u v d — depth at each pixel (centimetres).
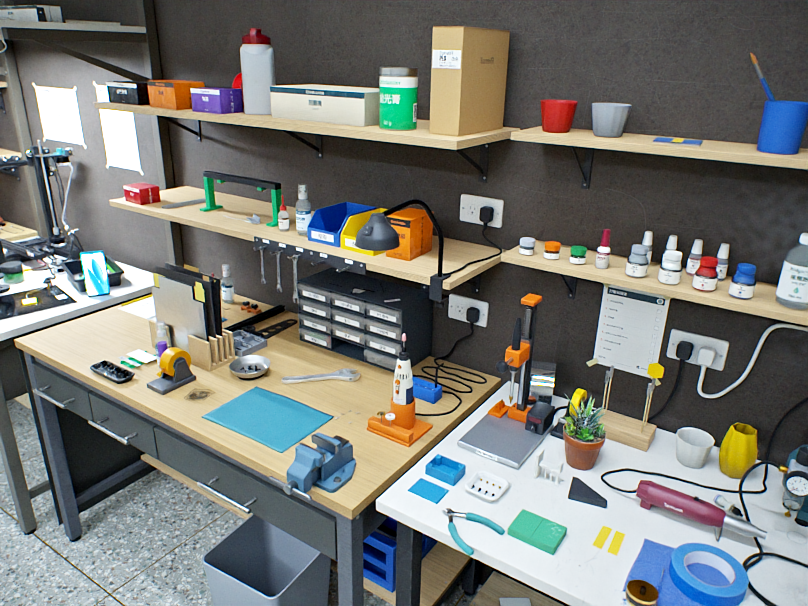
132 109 179.8
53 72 249.8
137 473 235.5
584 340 155.0
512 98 146.8
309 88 150.0
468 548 110.4
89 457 217.0
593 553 111.7
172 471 224.3
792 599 103.2
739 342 134.7
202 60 200.6
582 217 145.9
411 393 143.2
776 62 116.2
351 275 188.8
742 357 135.3
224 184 212.5
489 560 111.3
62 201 275.8
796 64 114.7
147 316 204.7
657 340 144.4
